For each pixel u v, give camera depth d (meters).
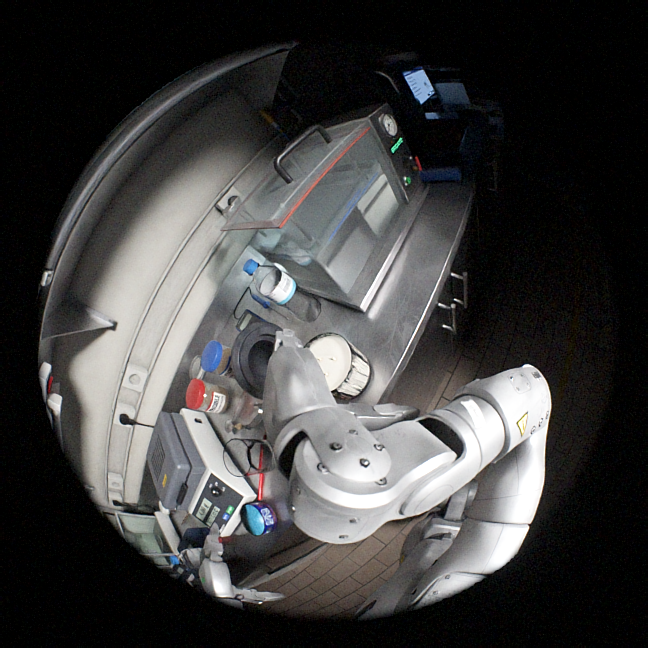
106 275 0.396
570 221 0.808
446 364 0.885
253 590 0.160
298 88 0.515
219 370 0.561
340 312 0.486
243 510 0.359
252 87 0.381
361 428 0.115
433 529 0.306
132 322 0.497
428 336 0.509
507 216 1.182
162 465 0.368
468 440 0.104
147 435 0.605
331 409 0.125
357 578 0.766
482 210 0.634
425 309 0.386
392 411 0.174
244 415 0.517
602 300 0.603
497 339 1.009
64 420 0.311
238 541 0.367
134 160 0.273
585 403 0.559
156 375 0.598
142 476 0.584
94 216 0.262
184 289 0.586
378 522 0.079
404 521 0.866
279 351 0.178
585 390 0.584
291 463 0.132
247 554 0.339
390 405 0.185
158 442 0.409
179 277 0.561
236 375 0.353
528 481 0.093
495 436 0.108
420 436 0.114
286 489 0.379
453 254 0.417
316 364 0.171
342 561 0.876
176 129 0.355
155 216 0.448
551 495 0.474
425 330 0.474
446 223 0.427
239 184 0.577
